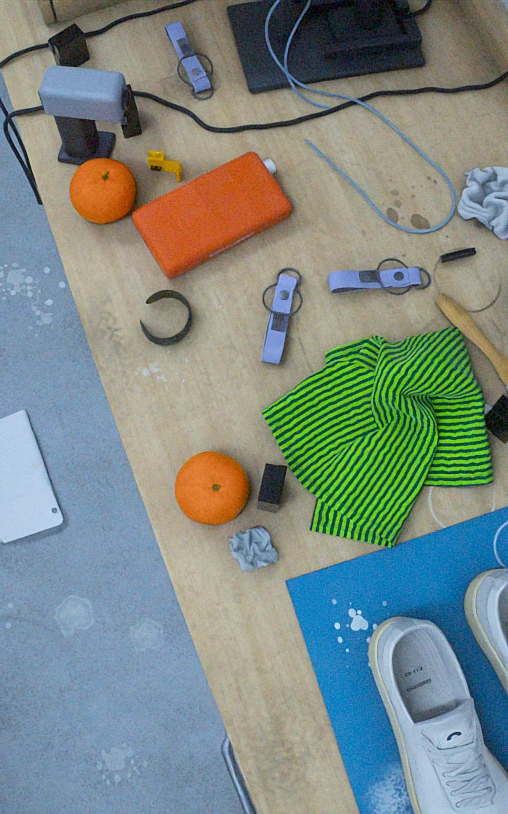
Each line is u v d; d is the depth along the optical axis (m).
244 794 0.963
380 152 1.064
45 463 1.866
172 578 0.940
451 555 0.942
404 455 0.959
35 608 1.793
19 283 1.966
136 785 1.706
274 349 0.974
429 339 0.970
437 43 1.106
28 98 1.084
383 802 0.879
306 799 0.883
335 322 1.009
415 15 1.093
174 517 0.956
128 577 1.809
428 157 1.063
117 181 0.985
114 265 1.027
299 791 0.885
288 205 1.013
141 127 1.072
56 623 1.785
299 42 1.091
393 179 1.055
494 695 0.906
